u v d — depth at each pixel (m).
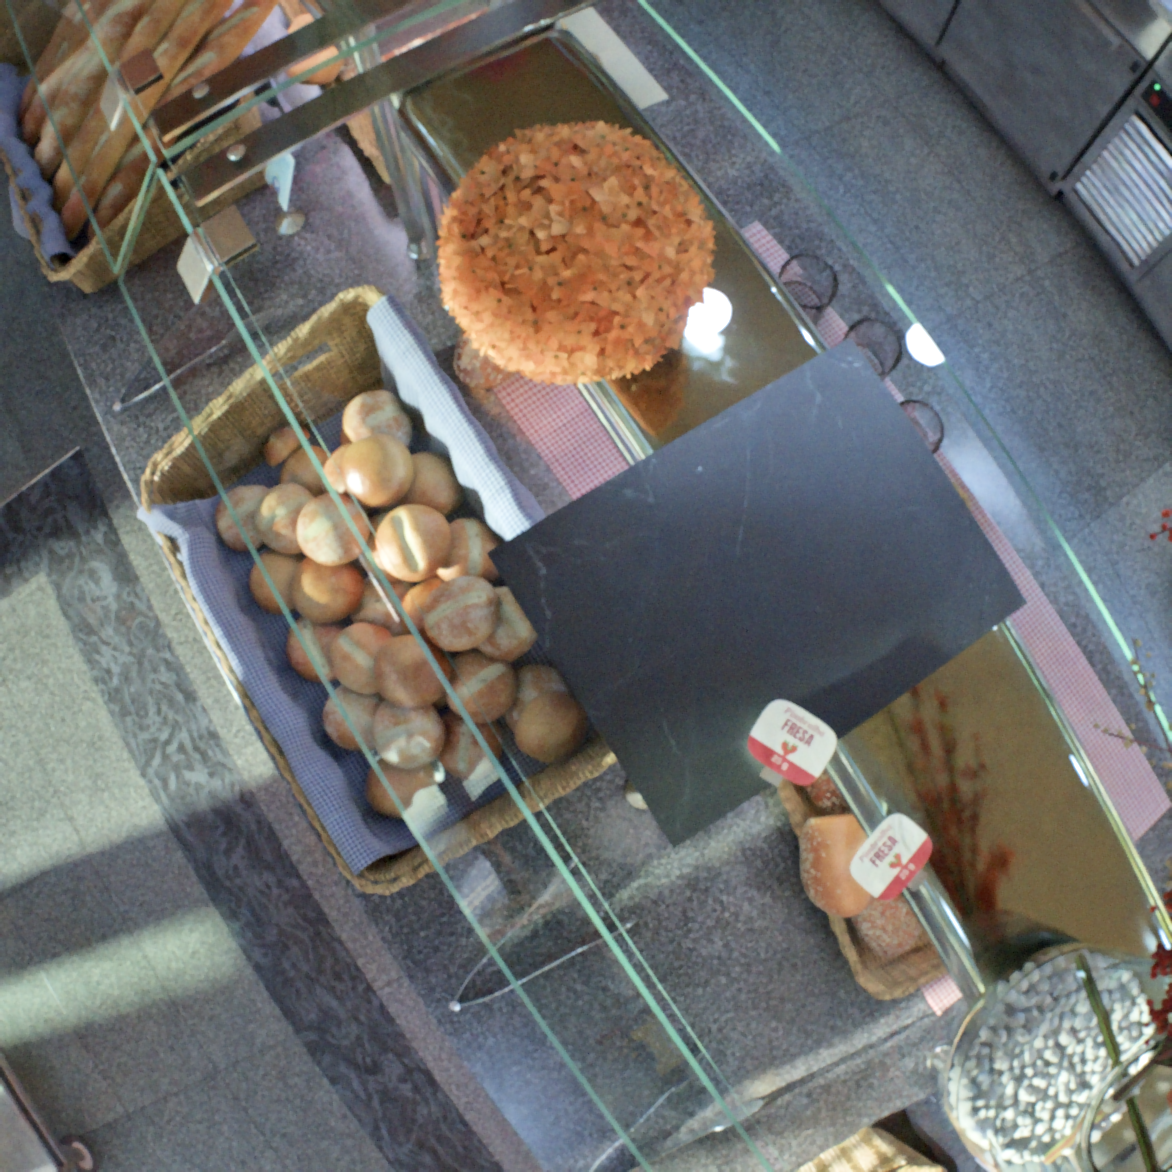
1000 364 2.291
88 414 2.266
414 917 1.247
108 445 2.252
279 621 1.296
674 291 0.668
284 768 1.174
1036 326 2.310
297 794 1.168
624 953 1.240
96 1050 2.013
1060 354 2.298
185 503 1.259
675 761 0.748
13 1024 2.016
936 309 2.312
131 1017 2.030
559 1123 1.200
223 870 2.093
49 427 2.261
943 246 2.343
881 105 2.415
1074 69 1.898
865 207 2.358
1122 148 1.942
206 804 2.117
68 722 2.143
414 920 1.246
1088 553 2.215
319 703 1.278
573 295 0.645
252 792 2.123
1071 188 2.208
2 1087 1.770
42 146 1.324
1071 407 2.275
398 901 1.250
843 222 2.349
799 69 2.431
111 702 2.152
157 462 1.222
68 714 2.146
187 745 2.138
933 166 2.384
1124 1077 0.582
